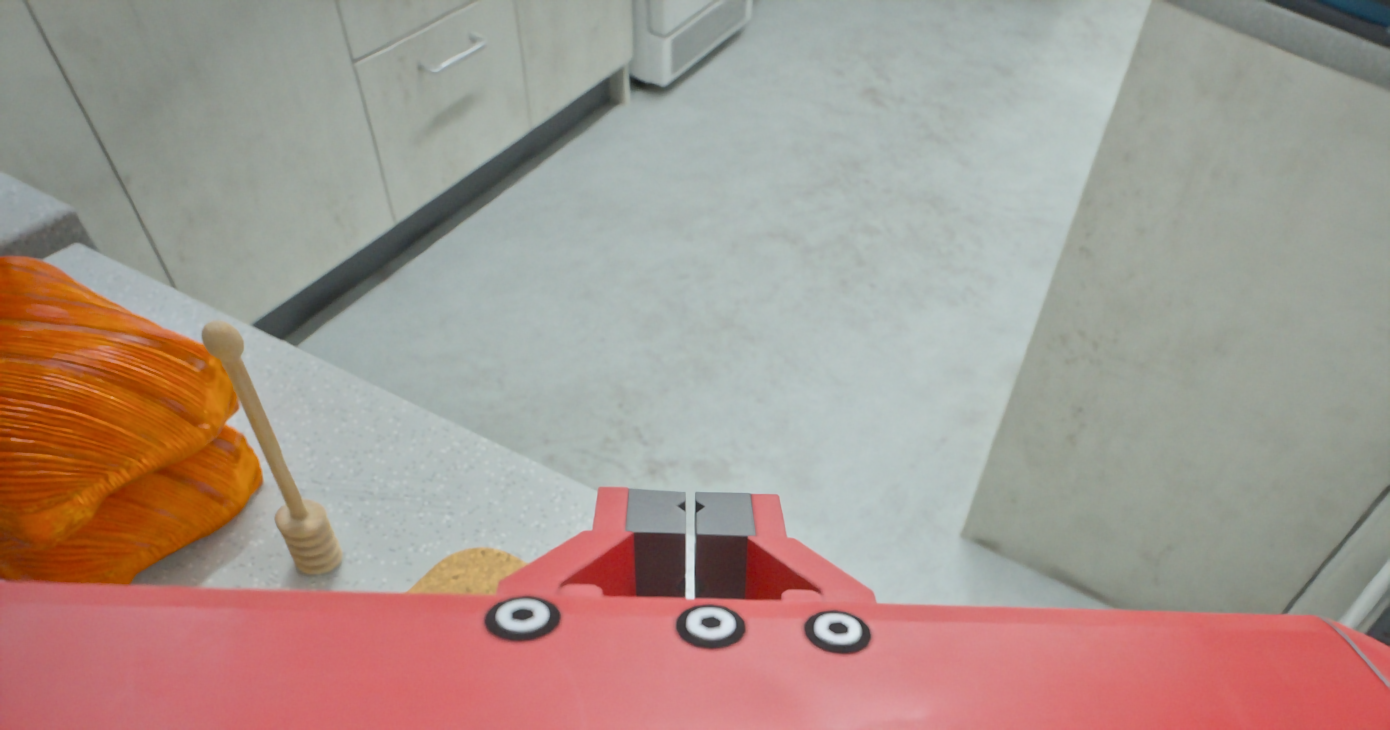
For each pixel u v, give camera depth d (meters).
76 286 0.369
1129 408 1.480
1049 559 1.773
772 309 2.106
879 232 2.377
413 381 1.759
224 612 0.090
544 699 0.086
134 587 0.092
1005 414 1.580
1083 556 1.735
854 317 2.151
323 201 1.639
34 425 0.329
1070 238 1.325
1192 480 1.528
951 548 1.799
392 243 1.919
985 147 2.755
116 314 0.361
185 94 1.356
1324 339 1.287
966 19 3.254
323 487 0.420
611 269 2.070
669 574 0.137
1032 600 1.766
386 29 1.634
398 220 1.821
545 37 2.031
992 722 0.093
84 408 0.339
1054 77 3.134
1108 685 0.101
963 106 2.876
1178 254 1.282
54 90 1.210
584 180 2.240
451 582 0.403
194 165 1.403
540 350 1.877
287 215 1.581
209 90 1.385
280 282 1.617
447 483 0.436
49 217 0.479
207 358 0.370
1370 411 1.333
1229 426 1.434
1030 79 3.086
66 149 1.244
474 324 1.880
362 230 1.745
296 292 1.656
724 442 1.835
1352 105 1.091
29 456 0.328
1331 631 0.118
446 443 0.450
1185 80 1.136
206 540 0.393
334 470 0.427
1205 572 1.650
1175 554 1.648
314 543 0.381
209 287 1.496
